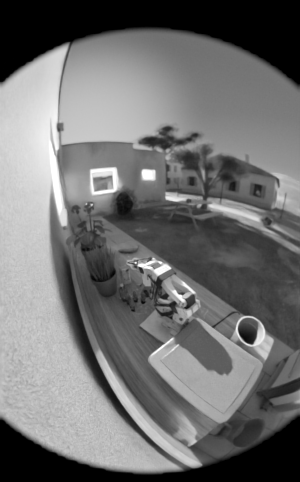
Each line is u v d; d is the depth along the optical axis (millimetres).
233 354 210
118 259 876
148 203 7770
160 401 203
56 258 464
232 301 1383
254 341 272
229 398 114
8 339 57
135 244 1066
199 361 216
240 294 1457
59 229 806
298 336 613
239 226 3942
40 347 106
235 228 3741
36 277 204
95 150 4003
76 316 414
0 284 82
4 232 113
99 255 512
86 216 5074
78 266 810
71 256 643
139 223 4206
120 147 4487
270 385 326
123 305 544
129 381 264
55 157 1646
